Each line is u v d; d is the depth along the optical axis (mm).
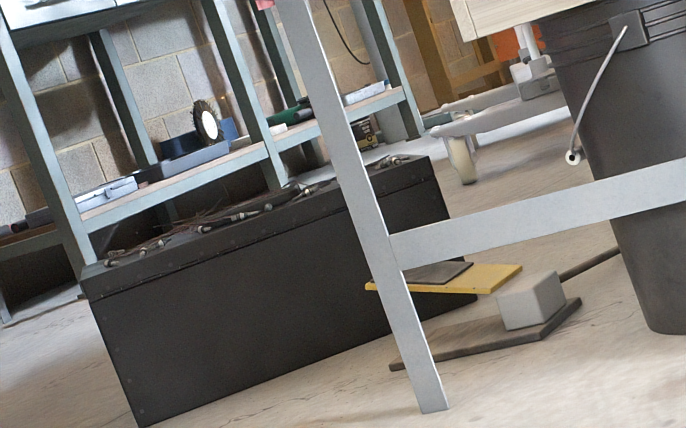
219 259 2013
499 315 1914
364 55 6596
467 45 7504
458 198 3402
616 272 1998
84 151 4892
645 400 1381
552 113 4836
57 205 3964
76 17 4173
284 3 1494
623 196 1422
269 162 4853
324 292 2059
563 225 1456
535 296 1771
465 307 2106
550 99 3563
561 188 2995
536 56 3508
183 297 2006
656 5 1430
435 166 4364
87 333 3236
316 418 1742
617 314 1757
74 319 3586
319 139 6149
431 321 2087
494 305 2051
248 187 5656
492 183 3471
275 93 5931
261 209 2070
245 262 2024
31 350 3272
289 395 1917
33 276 4582
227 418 1904
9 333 3769
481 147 4476
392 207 2071
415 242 1528
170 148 5115
